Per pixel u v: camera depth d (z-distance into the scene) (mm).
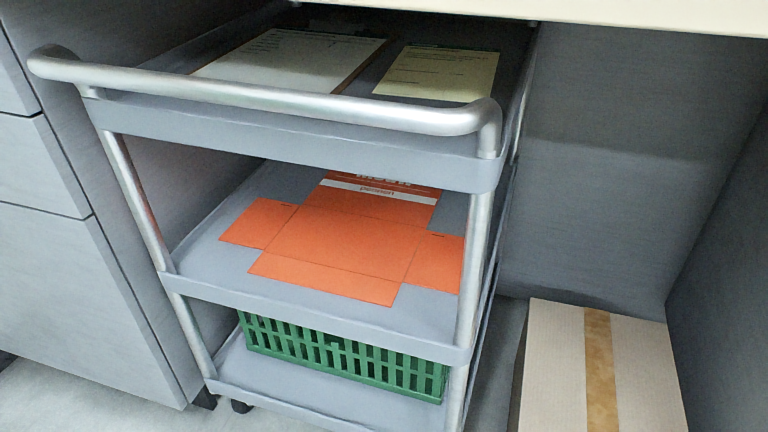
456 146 503
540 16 302
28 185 632
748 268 773
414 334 658
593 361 862
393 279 738
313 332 997
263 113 569
